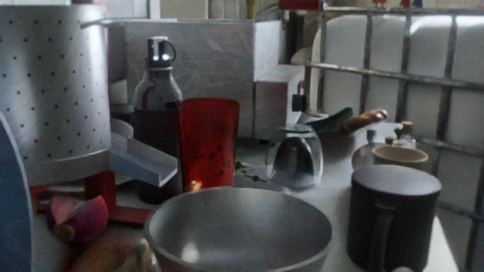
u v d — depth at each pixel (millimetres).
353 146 979
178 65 966
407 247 479
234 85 946
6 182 234
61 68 418
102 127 476
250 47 918
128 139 488
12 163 228
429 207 474
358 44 1798
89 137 456
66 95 426
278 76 983
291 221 520
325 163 868
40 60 406
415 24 1666
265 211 538
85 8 429
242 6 2361
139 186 676
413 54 1640
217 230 536
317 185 759
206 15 2200
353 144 994
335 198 708
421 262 490
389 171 526
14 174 231
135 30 970
